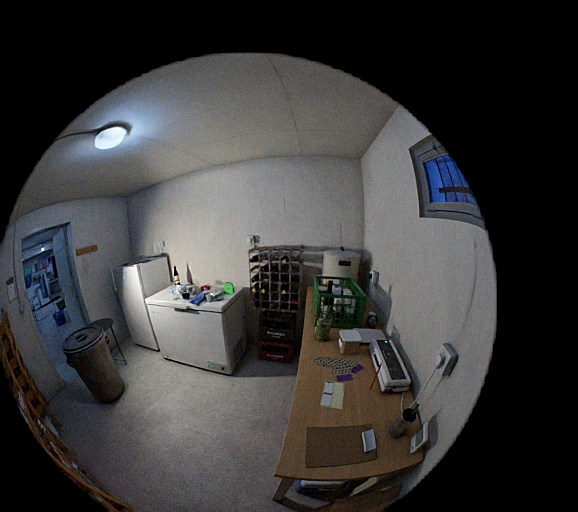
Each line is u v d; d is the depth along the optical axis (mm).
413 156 453
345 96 402
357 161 1363
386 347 812
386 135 605
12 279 761
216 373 2046
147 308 2197
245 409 1569
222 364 1944
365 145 982
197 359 2049
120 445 1062
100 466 758
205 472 977
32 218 906
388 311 1062
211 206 2064
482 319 187
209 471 988
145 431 1272
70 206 1482
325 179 1571
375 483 388
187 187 2051
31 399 649
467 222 232
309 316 1377
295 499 722
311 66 185
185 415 1496
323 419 587
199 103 598
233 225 2077
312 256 1933
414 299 718
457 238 320
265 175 1745
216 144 1244
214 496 781
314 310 1370
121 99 287
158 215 2327
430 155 292
